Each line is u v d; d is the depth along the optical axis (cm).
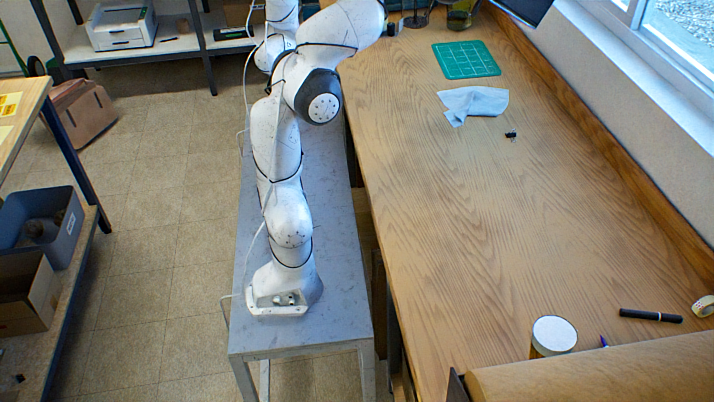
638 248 141.7
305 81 111.2
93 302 247.7
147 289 252.4
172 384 216.2
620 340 121.6
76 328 237.5
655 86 152.8
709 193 131.6
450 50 224.8
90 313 243.2
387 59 221.3
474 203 156.3
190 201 296.9
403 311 129.2
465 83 205.6
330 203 187.6
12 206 249.8
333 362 221.3
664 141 145.5
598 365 91.5
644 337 122.0
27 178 316.1
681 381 89.2
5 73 389.7
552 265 138.3
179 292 250.5
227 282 254.0
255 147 121.5
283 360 222.7
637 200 155.1
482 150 174.6
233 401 210.1
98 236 279.1
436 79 208.4
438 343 122.5
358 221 260.0
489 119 187.4
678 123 139.3
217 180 309.6
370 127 186.0
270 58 191.1
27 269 220.0
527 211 153.2
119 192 304.4
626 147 162.9
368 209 265.9
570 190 159.1
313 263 151.4
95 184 310.2
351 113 192.7
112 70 409.4
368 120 189.2
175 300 247.2
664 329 123.4
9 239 243.2
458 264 139.5
